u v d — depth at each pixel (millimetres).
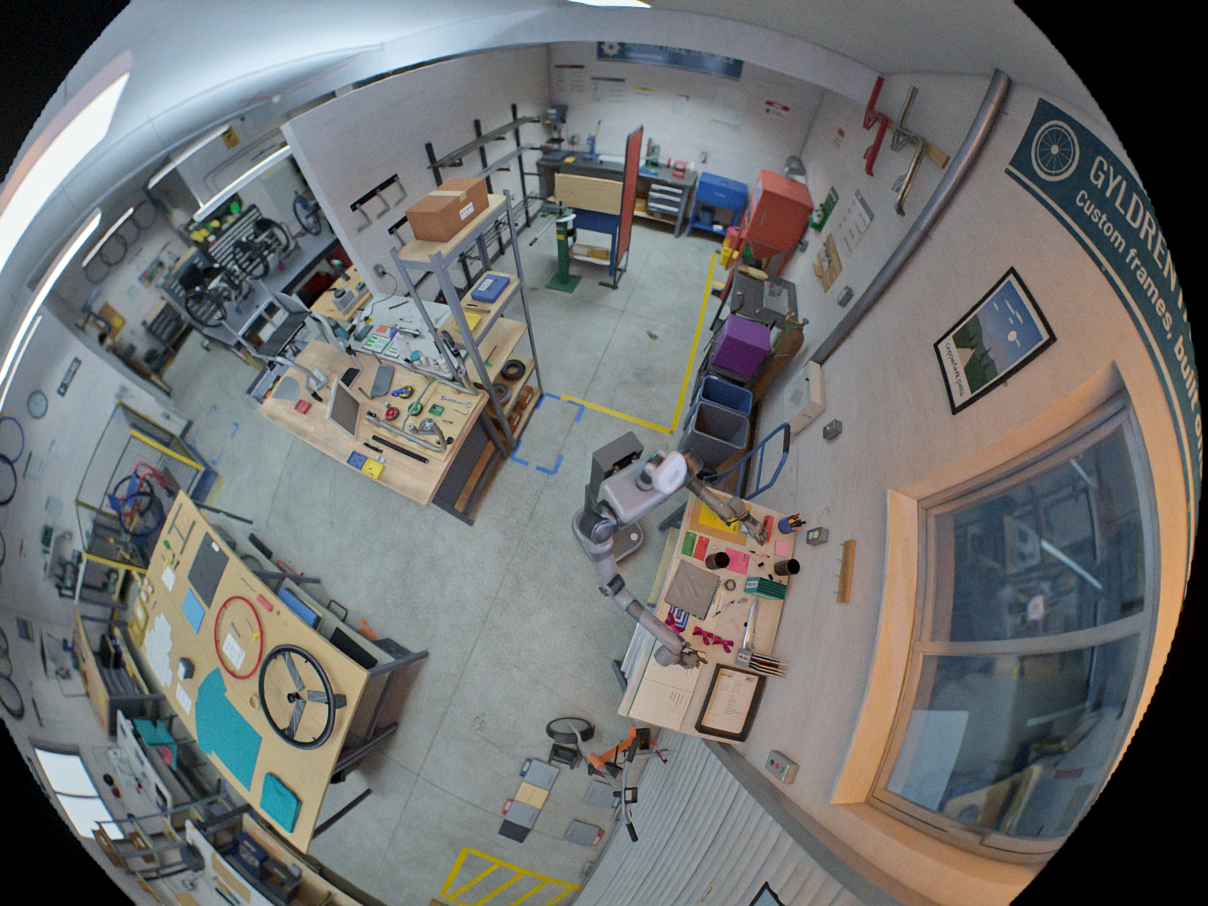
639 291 3534
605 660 2038
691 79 2421
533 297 3516
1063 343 257
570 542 2397
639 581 2264
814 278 2051
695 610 1366
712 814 894
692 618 1355
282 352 1831
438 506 1837
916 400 874
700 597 1389
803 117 2262
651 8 1110
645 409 2862
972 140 367
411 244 1149
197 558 1468
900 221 998
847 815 428
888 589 761
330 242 3013
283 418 1876
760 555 1464
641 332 3253
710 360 2381
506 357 1977
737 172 3268
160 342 3566
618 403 2892
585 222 3132
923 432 812
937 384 771
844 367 1454
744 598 1370
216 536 1549
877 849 262
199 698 1063
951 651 509
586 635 2115
